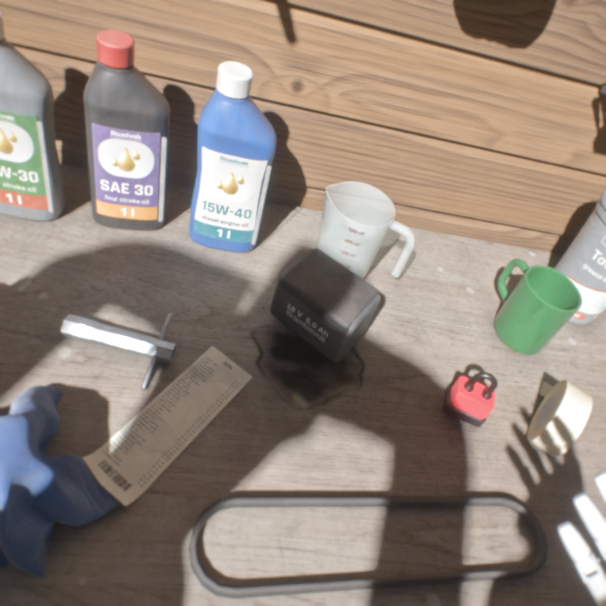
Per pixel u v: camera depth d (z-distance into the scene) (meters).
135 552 0.460
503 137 0.775
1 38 0.545
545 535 0.570
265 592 0.454
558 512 0.593
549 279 0.742
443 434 0.623
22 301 0.598
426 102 0.732
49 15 0.632
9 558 0.407
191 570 0.462
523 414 0.674
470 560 0.531
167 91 0.706
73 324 0.568
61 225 0.688
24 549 0.407
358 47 0.677
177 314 0.640
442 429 0.627
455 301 0.785
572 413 0.589
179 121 0.736
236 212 0.685
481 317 0.776
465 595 0.507
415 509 0.552
